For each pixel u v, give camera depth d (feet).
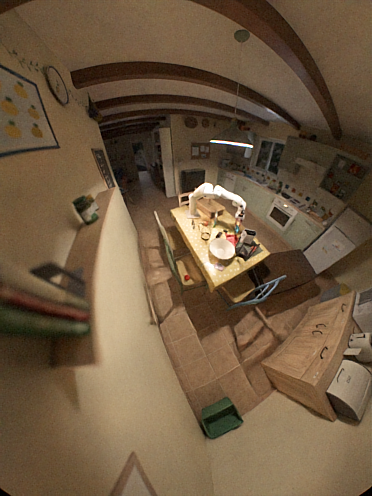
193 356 3.153
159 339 3.178
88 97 1.335
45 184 0.749
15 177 0.351
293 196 6.160
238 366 2.698
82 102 1.255
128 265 3.536
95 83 0.958
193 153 8.812
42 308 0.294
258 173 8.319
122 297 2.217
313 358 1.219
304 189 5.166
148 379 1.275
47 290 0.363
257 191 7.679
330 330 1.502
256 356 2.841
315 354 1.276
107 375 0.687
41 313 0.294
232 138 1.739
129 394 0.707
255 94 2.042
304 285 4.566
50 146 0.700
